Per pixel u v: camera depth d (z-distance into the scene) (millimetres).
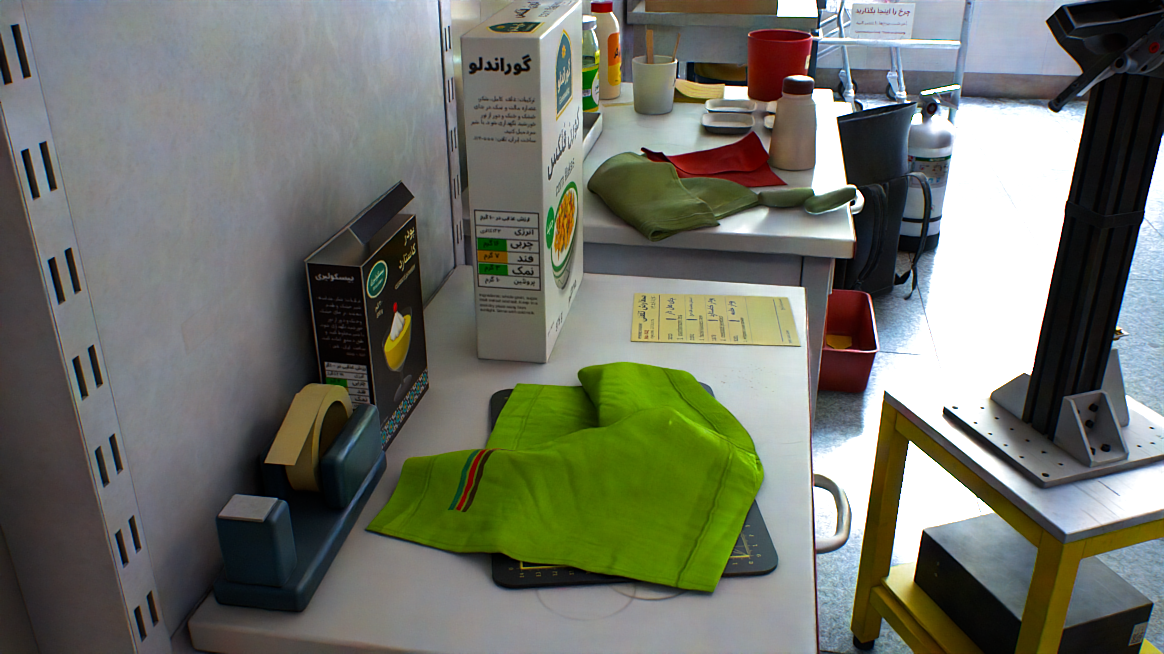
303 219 723
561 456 681
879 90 5191
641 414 711
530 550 641
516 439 758
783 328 936
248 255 649
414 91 929
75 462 503
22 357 481
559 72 843
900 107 2851
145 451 553
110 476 521
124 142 515
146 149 534
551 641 579
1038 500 1255
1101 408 1340
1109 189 1206
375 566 638
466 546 647
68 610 549
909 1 4988
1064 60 4977
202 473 613
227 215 620
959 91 4509
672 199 1142
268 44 654
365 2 804
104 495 517
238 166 628
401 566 638
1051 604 1243
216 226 608
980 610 1464
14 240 454
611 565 627
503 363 879
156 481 566
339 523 650
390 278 737
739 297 998
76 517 519
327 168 757
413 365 800
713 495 686
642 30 2575
